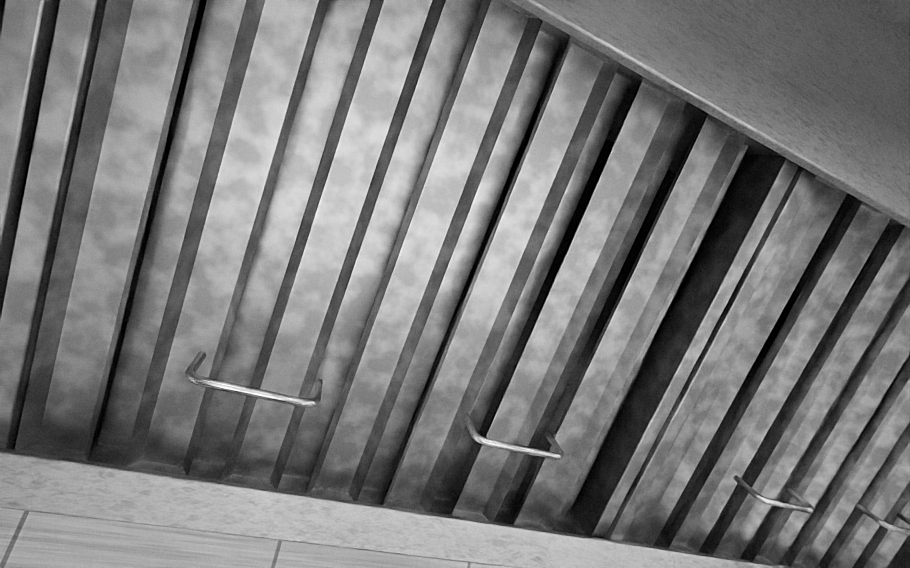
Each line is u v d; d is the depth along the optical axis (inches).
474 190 13.51
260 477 15.00
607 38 12.01
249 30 11.24
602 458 19.20
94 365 12.83
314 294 13.68
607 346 16.71
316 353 14.05
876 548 23.81
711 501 20.40
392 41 12.21
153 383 13.11
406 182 13.74
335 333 14.59
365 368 14.75
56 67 10.25
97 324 12.54
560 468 17.87
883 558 24.65
